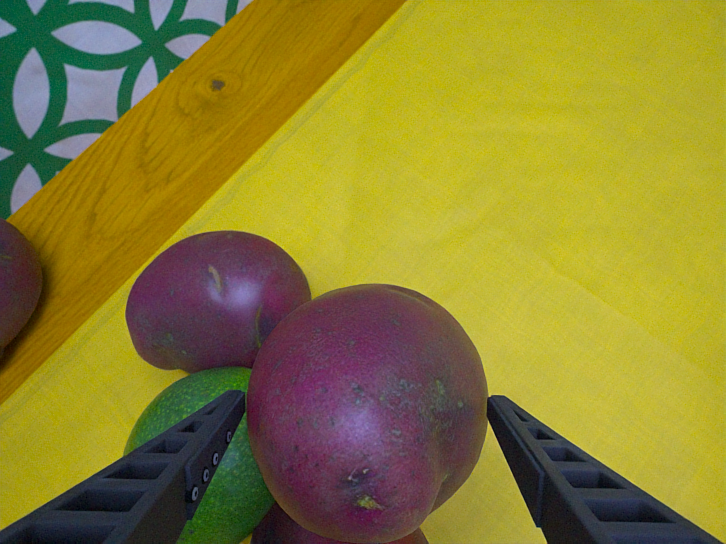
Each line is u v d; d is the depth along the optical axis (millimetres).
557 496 88
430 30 329
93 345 274
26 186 303
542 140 295
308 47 333
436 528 231
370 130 306
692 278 261
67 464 253
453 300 267
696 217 272
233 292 208
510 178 288
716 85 298
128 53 301
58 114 290
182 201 301
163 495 84
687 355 248
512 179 288
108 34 284
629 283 262
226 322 208
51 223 302
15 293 250
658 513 81
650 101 298
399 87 315
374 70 321
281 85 324
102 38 282
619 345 252
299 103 318
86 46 278
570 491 86
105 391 265
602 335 254
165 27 310
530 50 317
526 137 296
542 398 246
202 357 215
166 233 294
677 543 75
